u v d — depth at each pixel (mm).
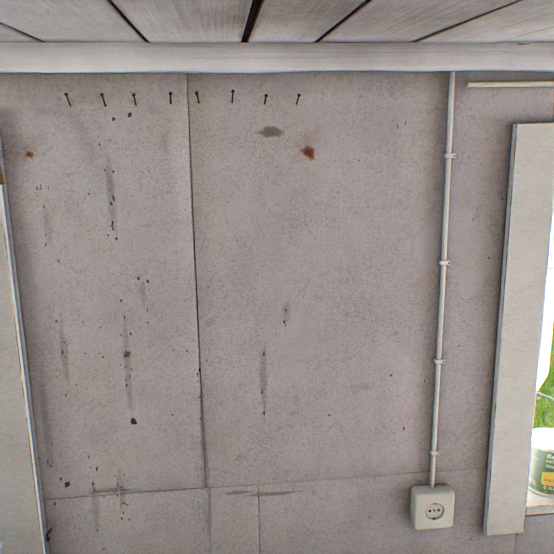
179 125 1071
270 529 1278
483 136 1133
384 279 1177
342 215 1139
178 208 1105
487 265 1193
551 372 3011
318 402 1222
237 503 1256
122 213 1097
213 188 1102
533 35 974
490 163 1146
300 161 1107
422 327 1208
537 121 1137
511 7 718
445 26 868
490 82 1102
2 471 1167
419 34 952
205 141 1082
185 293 1143
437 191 1148
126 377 1169
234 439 1222
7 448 1157
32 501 1187
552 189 1150
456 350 1228
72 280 1115
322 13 743
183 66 1014
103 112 1053
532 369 1234
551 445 1352
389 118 1107
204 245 1124
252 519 1268
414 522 1274
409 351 1217
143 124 1065
